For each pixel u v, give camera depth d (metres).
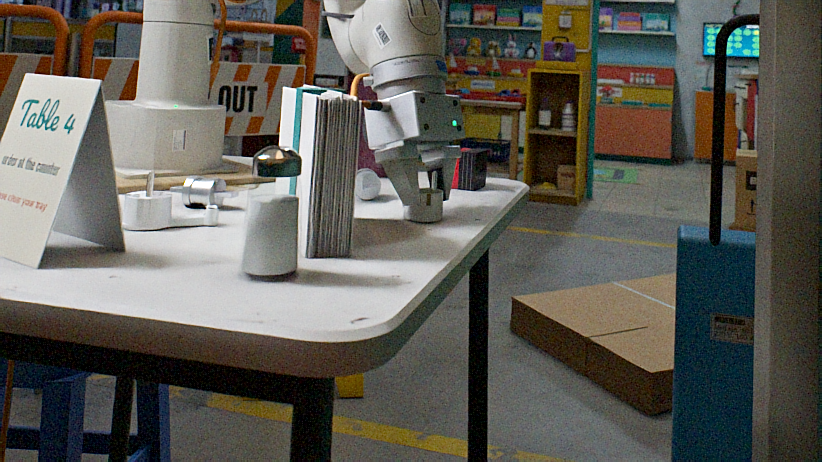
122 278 0.479
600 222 4.208
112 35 5.845
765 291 1.016
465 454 1.635
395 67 0.709
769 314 0.967
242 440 1.648
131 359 0.477
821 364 0.920
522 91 7.632
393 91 0.709
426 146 0.719
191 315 0.420
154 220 0.607
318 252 0.552
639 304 2.424
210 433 1.671
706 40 7.611
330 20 0.779
